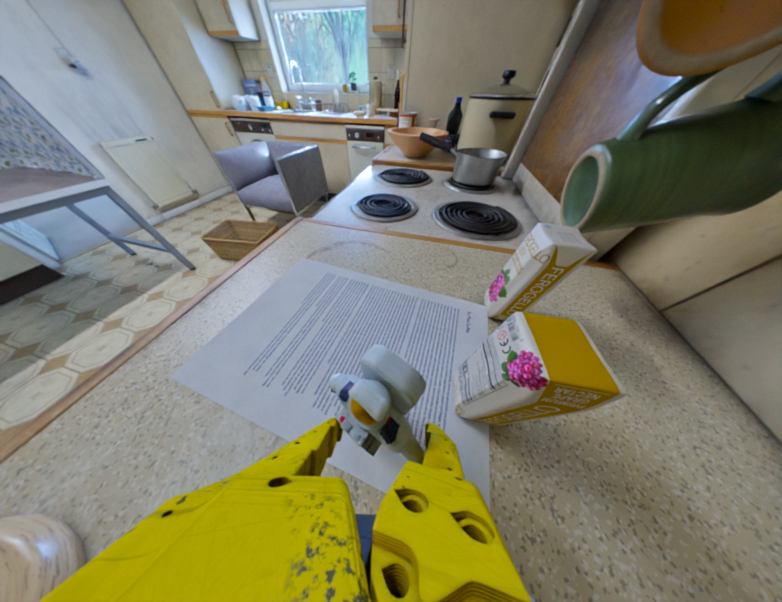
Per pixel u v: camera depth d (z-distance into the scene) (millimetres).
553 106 455
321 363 176
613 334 204
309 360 178
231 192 2853
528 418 100
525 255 159
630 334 204
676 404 158
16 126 991
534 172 476
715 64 86
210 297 229
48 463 127
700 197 126
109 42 1632
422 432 142
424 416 149
